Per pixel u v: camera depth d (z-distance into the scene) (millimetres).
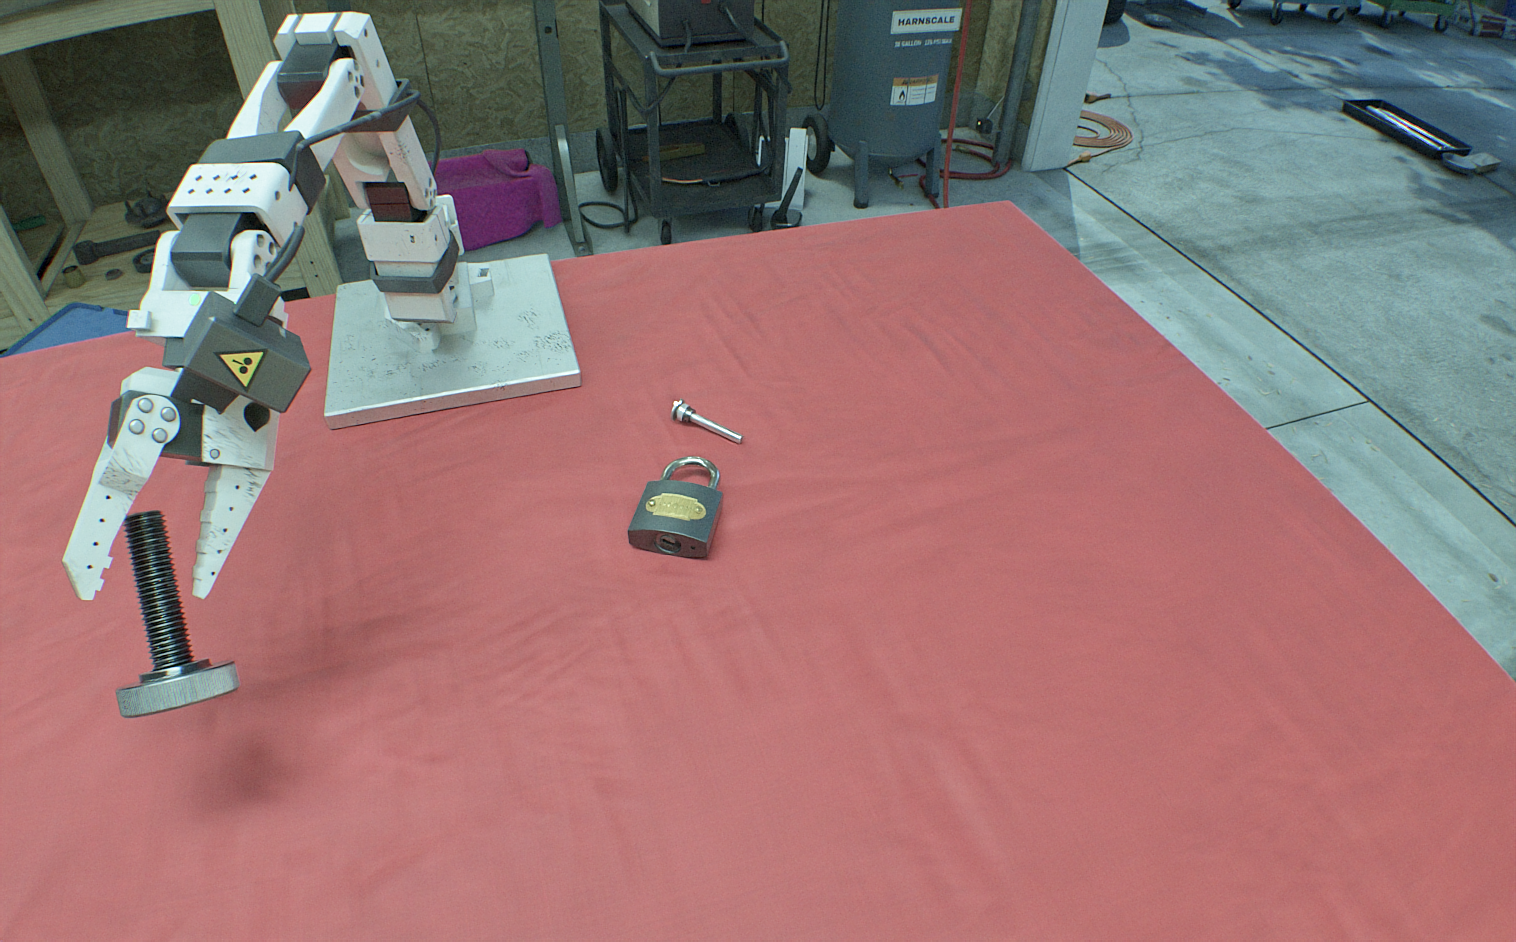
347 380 612
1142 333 698
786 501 549
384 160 534
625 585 496
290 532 523
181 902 356
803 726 431
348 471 564
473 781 406
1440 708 434
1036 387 641
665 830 391
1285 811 395
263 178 376
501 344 646
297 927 352
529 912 362
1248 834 387
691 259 775
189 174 380
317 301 719
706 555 506
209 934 346
